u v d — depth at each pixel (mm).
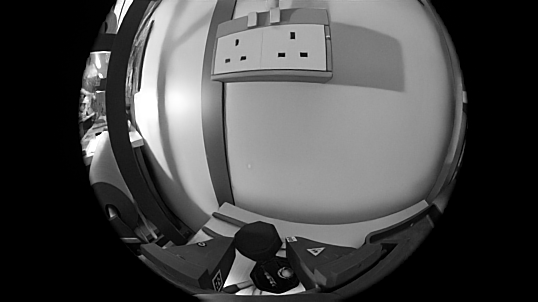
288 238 69
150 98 299
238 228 135
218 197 233
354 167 141
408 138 104
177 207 437
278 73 110
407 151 106
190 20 189
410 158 103
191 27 189
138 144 340
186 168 261
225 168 204
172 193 387
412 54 78
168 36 225
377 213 130
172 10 217
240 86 172
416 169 95
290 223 153
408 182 103
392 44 93
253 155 184
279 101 159
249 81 156
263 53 110
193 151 232
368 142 131
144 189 62
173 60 220
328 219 165
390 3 64
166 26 231
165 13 238
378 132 124
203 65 185
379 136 124
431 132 76
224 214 160
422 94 82
